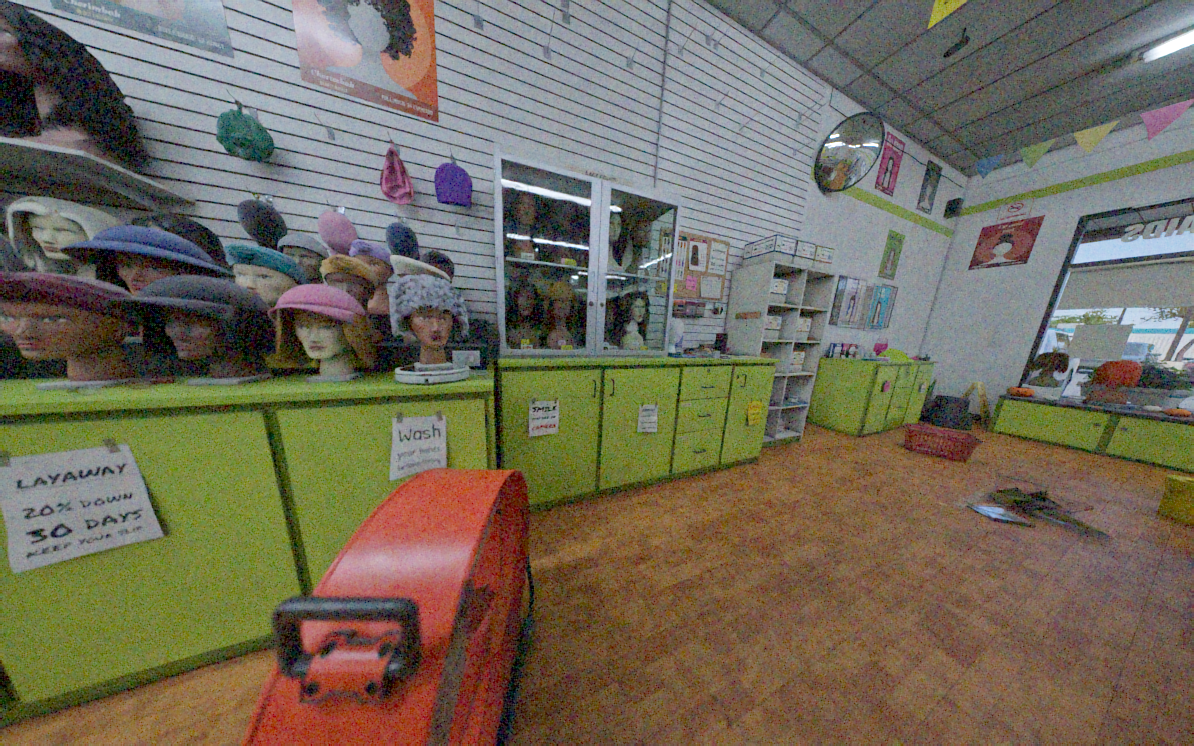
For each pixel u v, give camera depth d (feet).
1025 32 6.444
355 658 1.072
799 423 8.796
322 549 2.726
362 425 2.644
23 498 1.934
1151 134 7.726
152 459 2.149
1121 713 2.491
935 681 2.678
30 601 2.054
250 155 3.768
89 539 2.072
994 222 11.487
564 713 2.359
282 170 4.123
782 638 3.012
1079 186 9.807
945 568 4.035
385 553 1.407
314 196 4.311
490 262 5.457
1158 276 8.795
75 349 2.144
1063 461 8.033
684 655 2.819
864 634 3.084
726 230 7.546
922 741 2.270
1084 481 6.858
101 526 2.089
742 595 3.498
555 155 5.519
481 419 3.071
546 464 4.801
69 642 2.177
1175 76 7.337
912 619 3.272
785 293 7.274
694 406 5.902
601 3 5.291
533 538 4.326
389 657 1.074
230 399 2.227
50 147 2.729
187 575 2.371
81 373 2.254
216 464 2.298
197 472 2.263
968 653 2.932
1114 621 3.336
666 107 6.198
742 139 7.150
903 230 10.923
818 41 6.789
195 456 2.240
